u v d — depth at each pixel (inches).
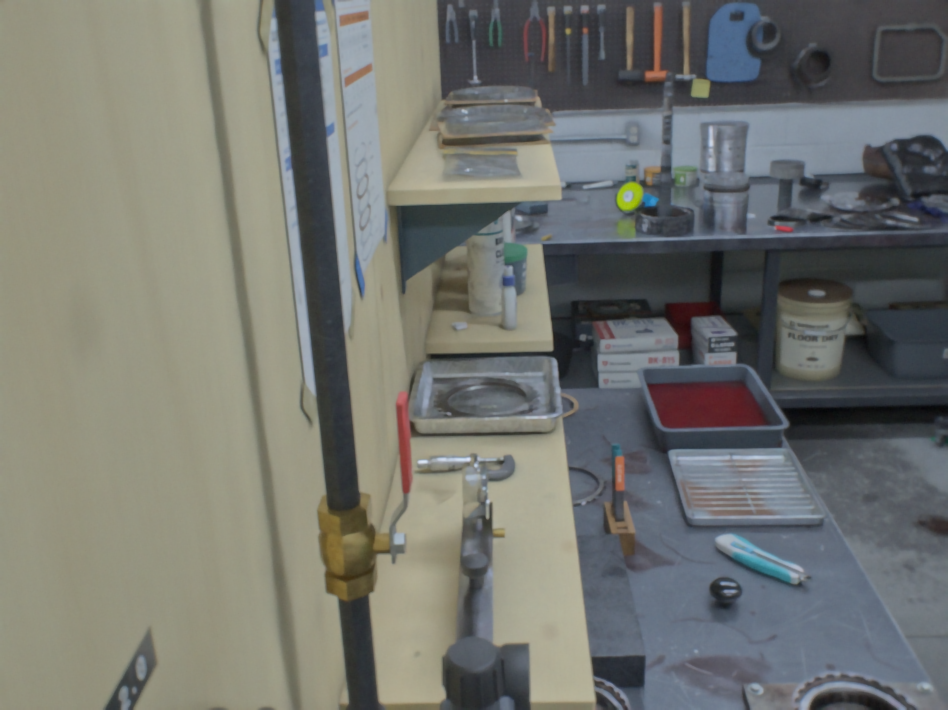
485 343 61.89
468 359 55.77
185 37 18.00
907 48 172.49
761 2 170.53
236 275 20.90
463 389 54.05
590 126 179.99
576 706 30.70
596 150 181.57
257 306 22.53
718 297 187.44
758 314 180.41
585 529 66.73
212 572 18.82
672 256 188.42
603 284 190.90
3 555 11.28
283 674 24.12
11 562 11.45
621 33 173.16
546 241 143.07
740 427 75.49
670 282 190.31
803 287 156.68
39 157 12.36
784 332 156.37
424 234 50.10
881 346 159.69
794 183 176.22
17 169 11.81
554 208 163.78
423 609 35.45
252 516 21.69
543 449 47.24
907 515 131.82
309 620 27.16
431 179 47.46
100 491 13.91
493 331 63.61
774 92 175.96
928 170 160.88
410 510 42.21
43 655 12.16
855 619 56.35
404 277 50.62
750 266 188.63
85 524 13.41
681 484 71.82
